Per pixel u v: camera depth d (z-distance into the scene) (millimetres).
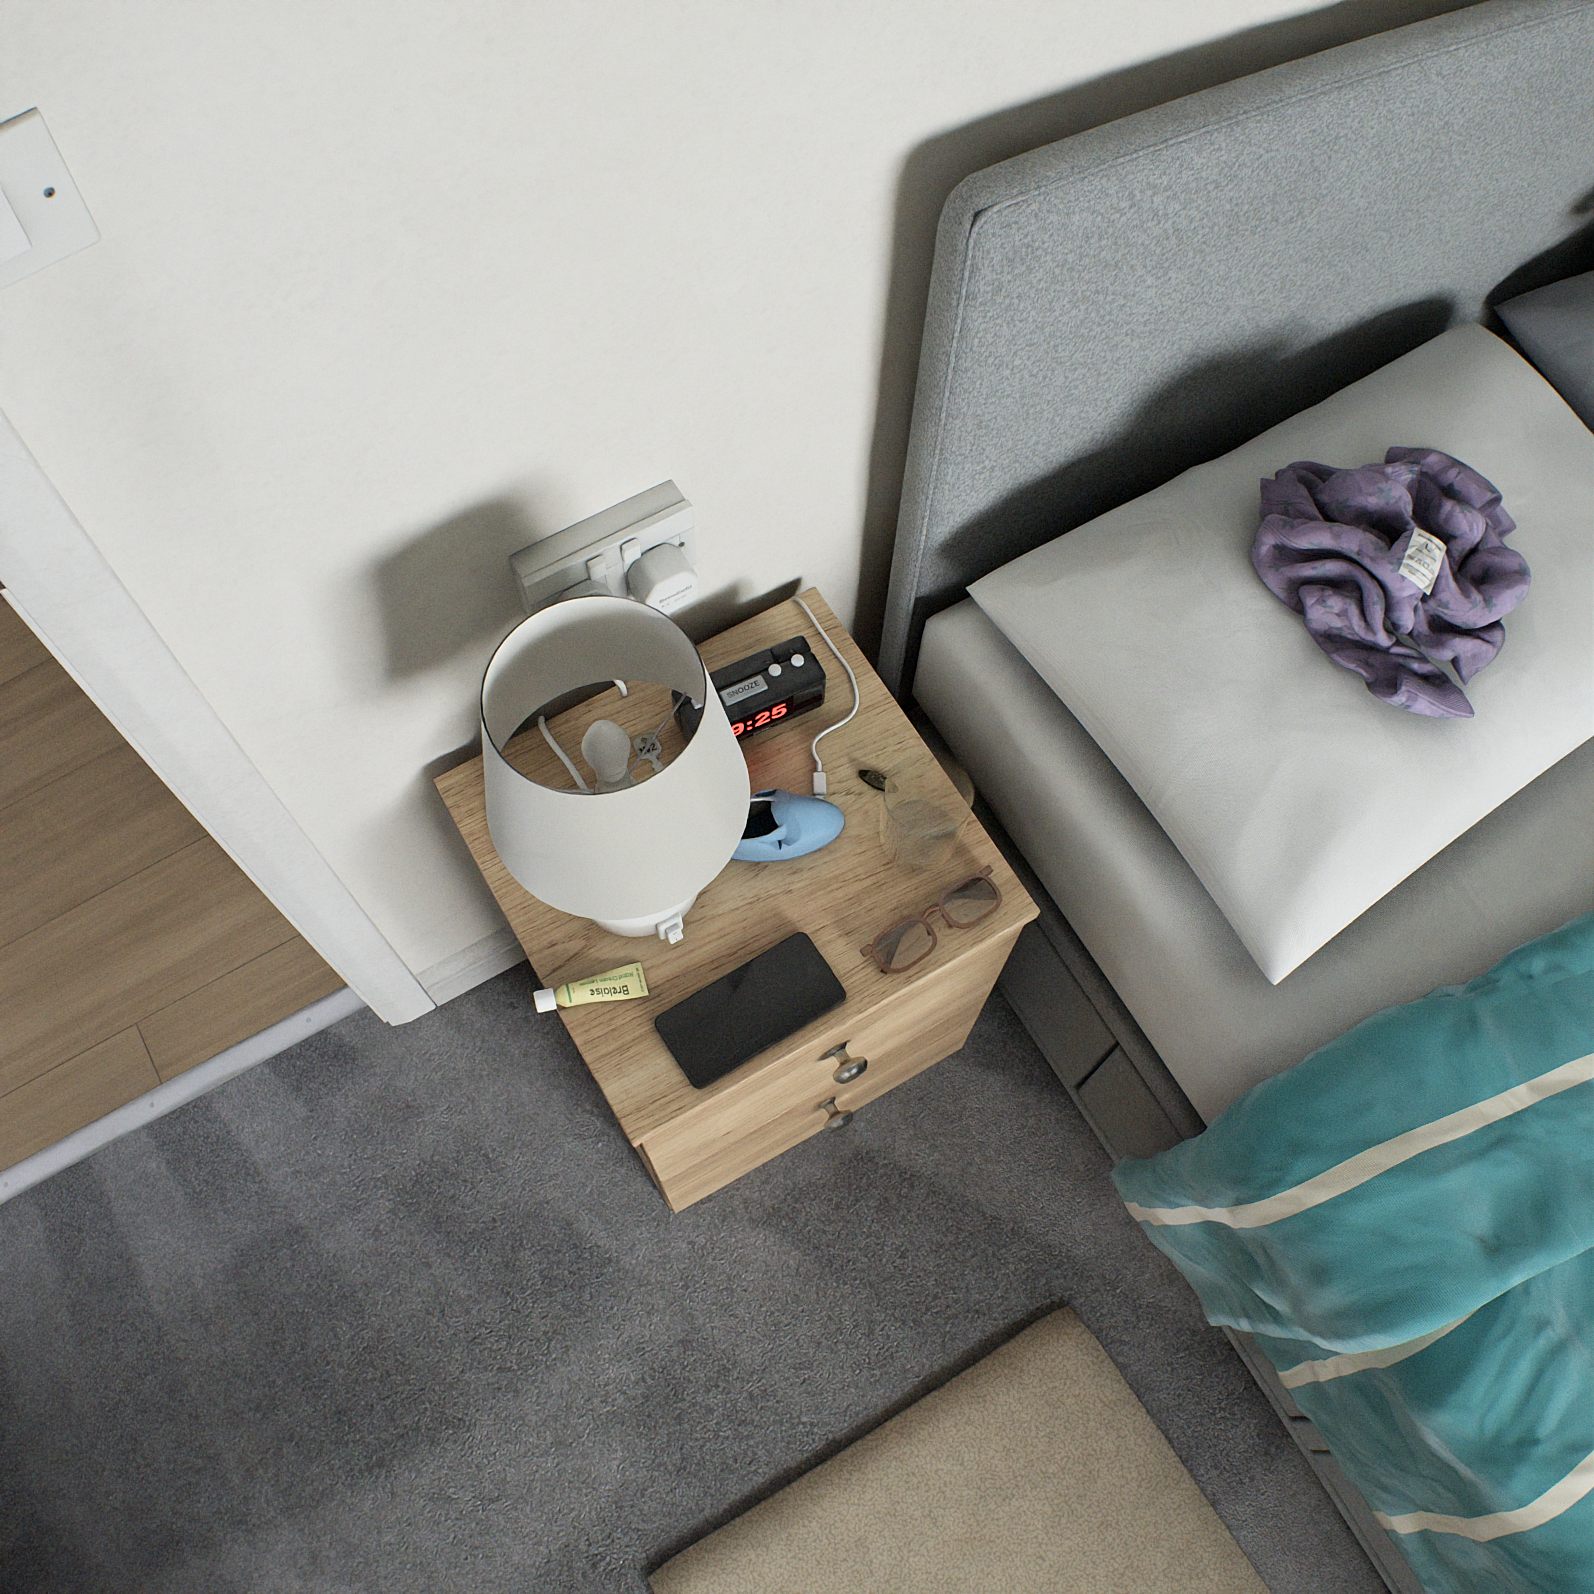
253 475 876
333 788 1246
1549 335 1374
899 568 1322
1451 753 1125
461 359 891
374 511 971
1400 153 1071
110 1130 1704
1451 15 1001
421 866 1465
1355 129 1013
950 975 1294
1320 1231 1089
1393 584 1074
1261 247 1090
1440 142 1088
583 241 859
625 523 1112
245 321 768
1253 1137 1125
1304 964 1206
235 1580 1516
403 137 719
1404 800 1118
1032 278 990
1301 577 1116
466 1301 1645
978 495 1231
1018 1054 1766
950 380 1062
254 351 791
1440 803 1124
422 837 1414
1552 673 1158
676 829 982
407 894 1502
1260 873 1119
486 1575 1530
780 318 1028
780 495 1236
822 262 997
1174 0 928
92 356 726
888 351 1135
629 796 922
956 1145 1724
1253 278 1130
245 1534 1536
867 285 1046
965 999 1436
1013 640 1246
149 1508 1541
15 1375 1591
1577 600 1177
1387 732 1117
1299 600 1136
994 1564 1536
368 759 1238
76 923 1805
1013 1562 1537
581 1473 1576
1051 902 1467
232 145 665
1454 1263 1050
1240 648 1145
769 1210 1692
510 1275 1657
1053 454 1231
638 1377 1618
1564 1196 1075
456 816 1274
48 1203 1670
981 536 1299
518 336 901
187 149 652
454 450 963
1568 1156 1089
